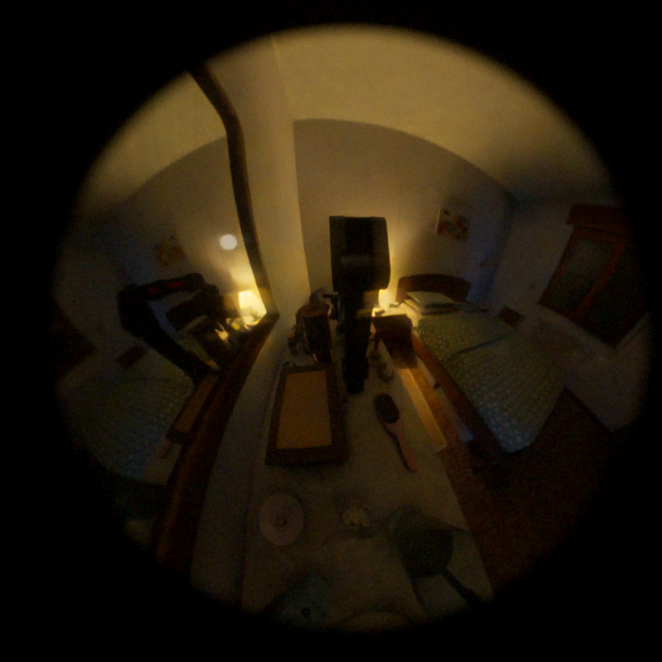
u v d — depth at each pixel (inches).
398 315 59.53
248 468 7.24
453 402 32.68
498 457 14.32
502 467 16.43
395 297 68.23
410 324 60.46
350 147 25.19
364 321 8.71
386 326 61.46
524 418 13.48
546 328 35.70
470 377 27.62
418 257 57.02
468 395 27.50
